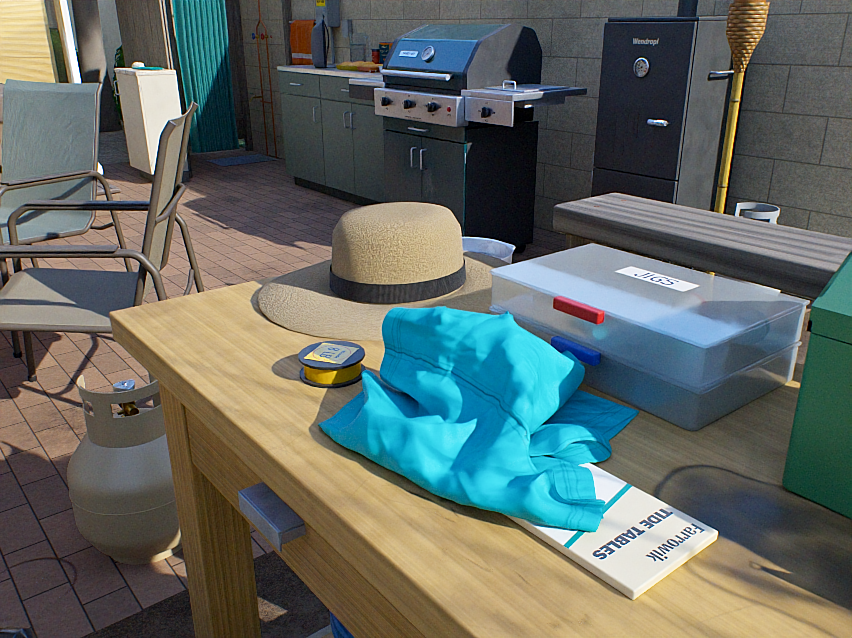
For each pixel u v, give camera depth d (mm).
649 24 3204
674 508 581
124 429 1710
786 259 844
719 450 674
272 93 7103
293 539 751
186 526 1100
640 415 734
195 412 812
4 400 2638
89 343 3098
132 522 1731
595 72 4171
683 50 3110
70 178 3096
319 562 748
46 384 2751
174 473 1085
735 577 522
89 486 1710
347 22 5814
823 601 501
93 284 2539
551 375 696
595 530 550
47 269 2603
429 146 3965
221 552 1090
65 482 2167
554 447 643
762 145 3533
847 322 547
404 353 744
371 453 646
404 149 4141
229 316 986
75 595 1743
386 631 666
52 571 1820
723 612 492
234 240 4545
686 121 3199
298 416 735
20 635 1021
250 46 7224
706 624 482
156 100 5872
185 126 2508
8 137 3401
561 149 4487
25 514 2030
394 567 536
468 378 685
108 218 5059
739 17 2211
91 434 1737
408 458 618
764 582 517
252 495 797
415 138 4042
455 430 643
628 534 552
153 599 1727
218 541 1081
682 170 3283
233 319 976
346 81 5059
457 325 697
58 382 2766
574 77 4291
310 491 622
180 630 1639
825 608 496
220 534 1080
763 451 673
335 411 744
